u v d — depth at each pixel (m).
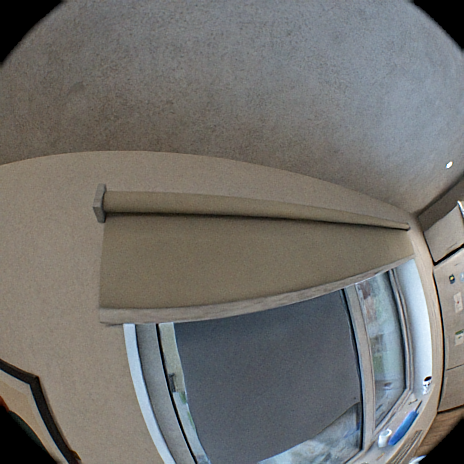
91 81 0.226
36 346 0.152
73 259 0.274
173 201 0.361
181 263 0.347
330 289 0.441
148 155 0.464
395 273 1.006
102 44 0.158
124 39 0.173
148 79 0.286
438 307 0.885
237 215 0.443
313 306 0.647
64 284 0.244
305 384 0.471
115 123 0.356
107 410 0.163
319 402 0.449
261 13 0.181
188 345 0.440
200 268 0.357
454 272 0.788
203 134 0.469
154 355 0.385
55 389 0.128
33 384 0.091
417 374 0.613
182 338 0.445
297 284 0.421
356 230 0.642
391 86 0.315
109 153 0.418
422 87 0.266
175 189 0.443
